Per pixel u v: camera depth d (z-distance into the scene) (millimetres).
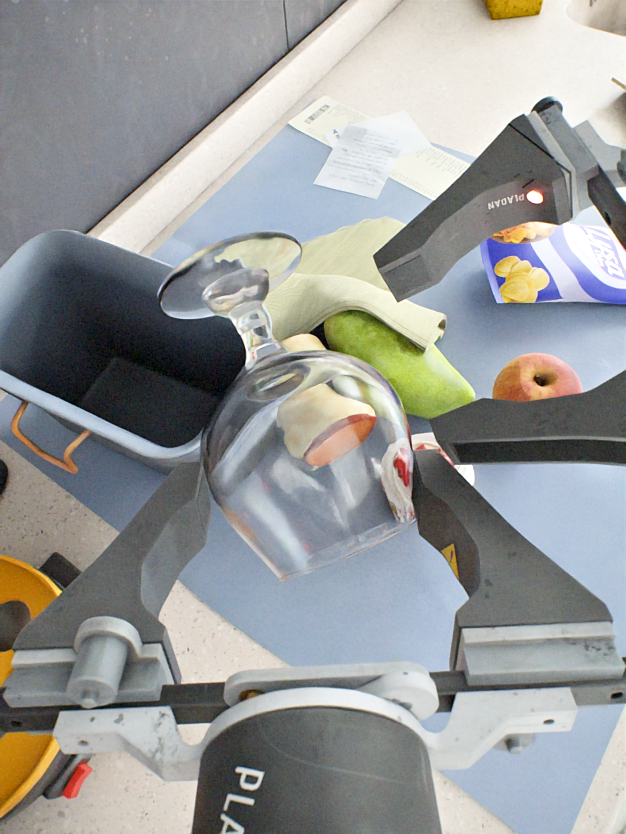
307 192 643
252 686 138
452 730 143
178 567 209
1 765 344
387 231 597
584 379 512
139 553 186
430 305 560
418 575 442
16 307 434
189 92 592
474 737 142
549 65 723
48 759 340
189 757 141
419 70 734
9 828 383
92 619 152
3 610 410
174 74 565
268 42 653
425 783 126
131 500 485
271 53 665
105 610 169
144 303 444
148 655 157
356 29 748
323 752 119
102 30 481
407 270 245
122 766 396
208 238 619
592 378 512
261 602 440
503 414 191
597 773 377
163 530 195
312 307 514
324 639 425
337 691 130
